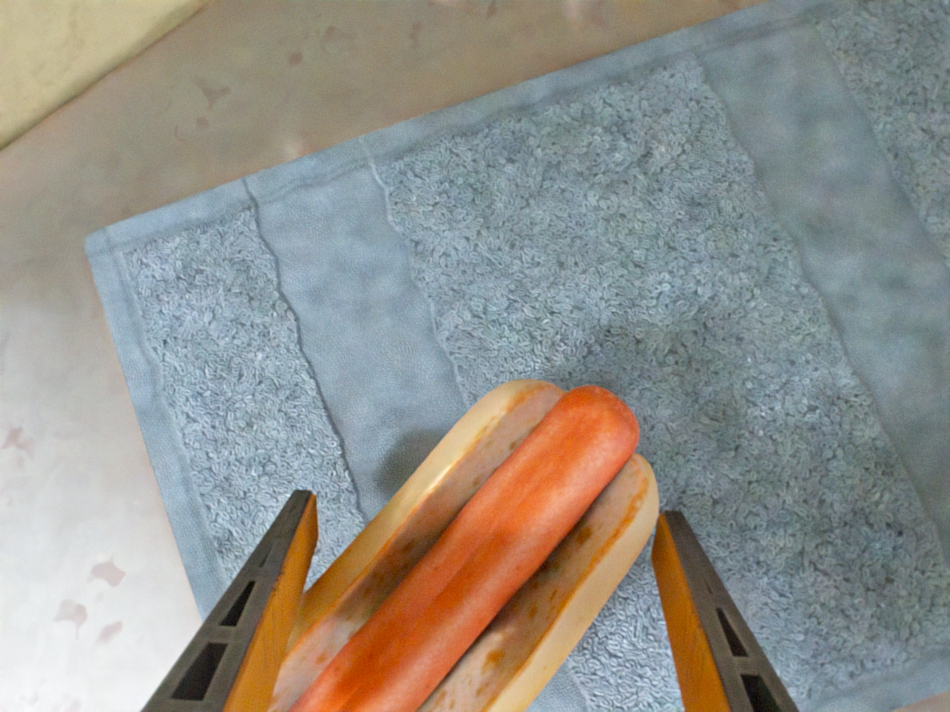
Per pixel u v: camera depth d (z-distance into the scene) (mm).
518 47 208
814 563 174
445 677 156
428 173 197
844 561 174
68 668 180
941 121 194
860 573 173
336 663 144
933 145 192
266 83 209
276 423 186
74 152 207
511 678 143
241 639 120
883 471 177
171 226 197
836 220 190
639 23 207
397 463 182
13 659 181
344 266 193
